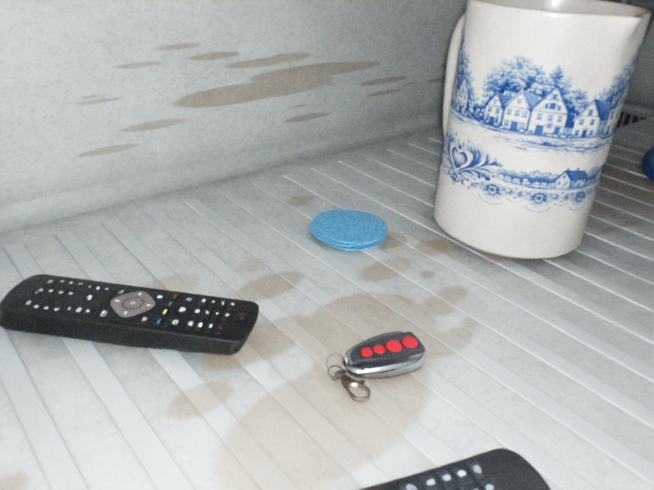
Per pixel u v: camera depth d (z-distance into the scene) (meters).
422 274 0.514
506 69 0.467
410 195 0.666
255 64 0.671
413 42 0.824
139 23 0.567
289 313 0.455
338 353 0.416
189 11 0.595
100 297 0.421
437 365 0.409
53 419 0.349
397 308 0.466
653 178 0.735
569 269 0.534
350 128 0.813
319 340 0.428
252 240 0.553
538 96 0.462
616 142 0.884
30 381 0.374
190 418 0.355
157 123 0.623
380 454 0.338
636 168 0.786
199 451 0.333
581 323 0.463
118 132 0.599
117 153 0.607
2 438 0.334
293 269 0.510
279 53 0.686
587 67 0.448
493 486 0.297
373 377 0.389
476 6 0.480
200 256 0.522
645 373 0.411
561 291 0.500
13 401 0.358
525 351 0.428
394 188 0.683
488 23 0.468
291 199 0.639
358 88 0.791
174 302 0.419
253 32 0.652
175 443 0.337
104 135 0.591
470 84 0.500
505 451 0.319
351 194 0.663
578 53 0.442
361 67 0.779
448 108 0.644
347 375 0.385
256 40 0.659
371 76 0.798
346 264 0.522
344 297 0.479
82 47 0.543
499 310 0.473
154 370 0.391
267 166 0.725
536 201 0.503
